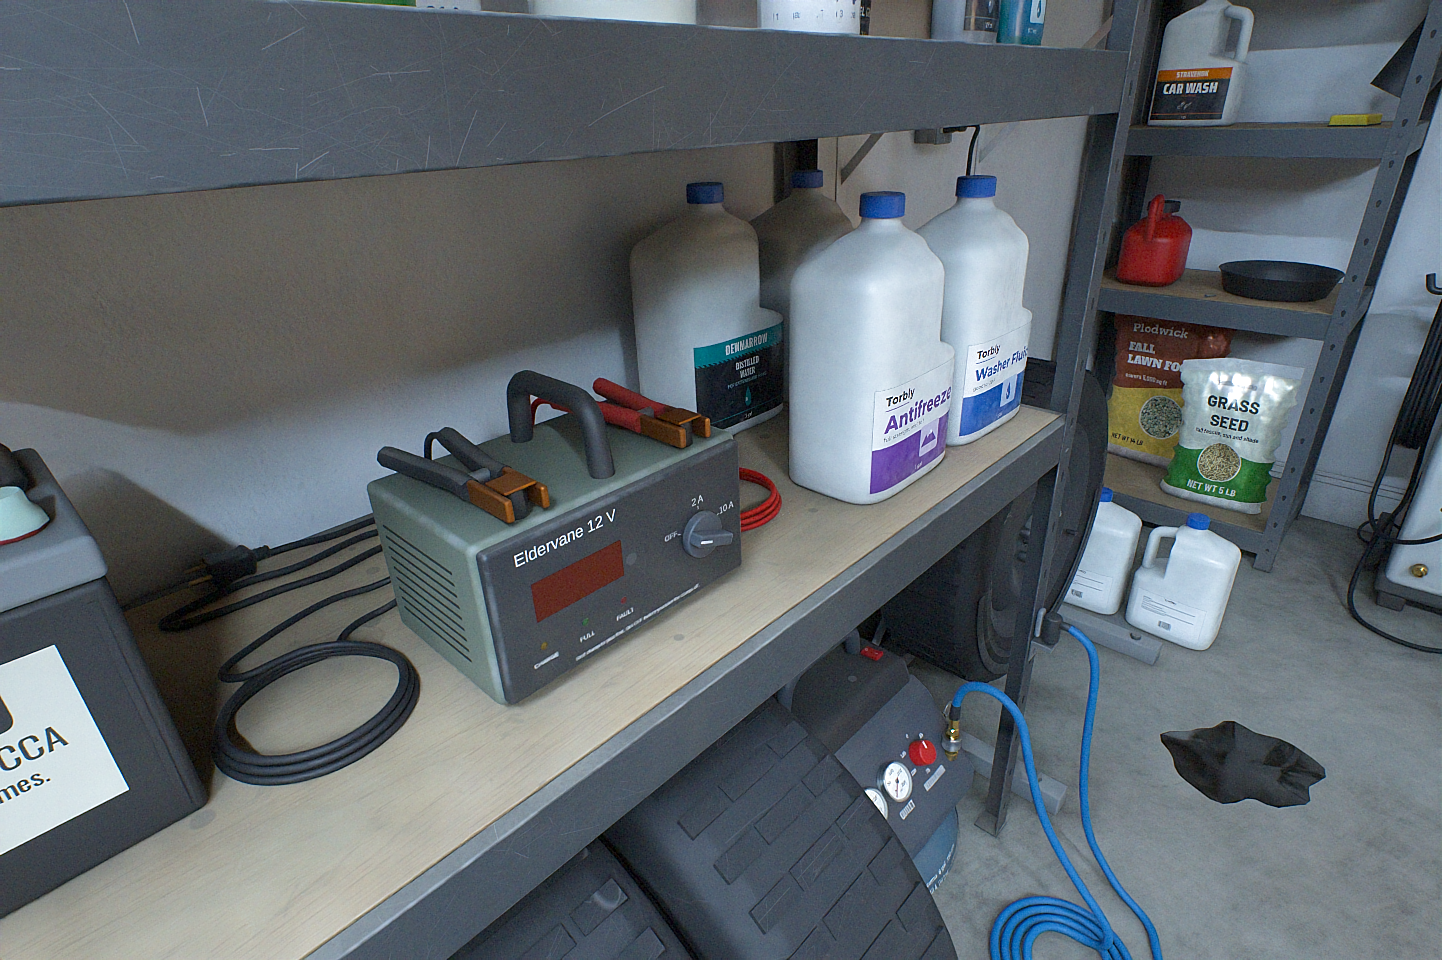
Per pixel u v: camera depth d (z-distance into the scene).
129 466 0.655
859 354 0.711
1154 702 1.564
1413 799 1.335
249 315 0.689
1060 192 1.915
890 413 0.743
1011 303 0.875
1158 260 1.963
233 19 0.247
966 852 1.267
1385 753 1.428
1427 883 1.195
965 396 0.875
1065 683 1.623
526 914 0.533
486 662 0.507
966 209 0.856
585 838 0.495
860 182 1.299
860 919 0.611
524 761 0.489
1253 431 1.959
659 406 0.620
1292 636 1.739
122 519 0.662
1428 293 1.894
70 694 0.394
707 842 0.600
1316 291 1.794
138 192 0.242
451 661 0.556
